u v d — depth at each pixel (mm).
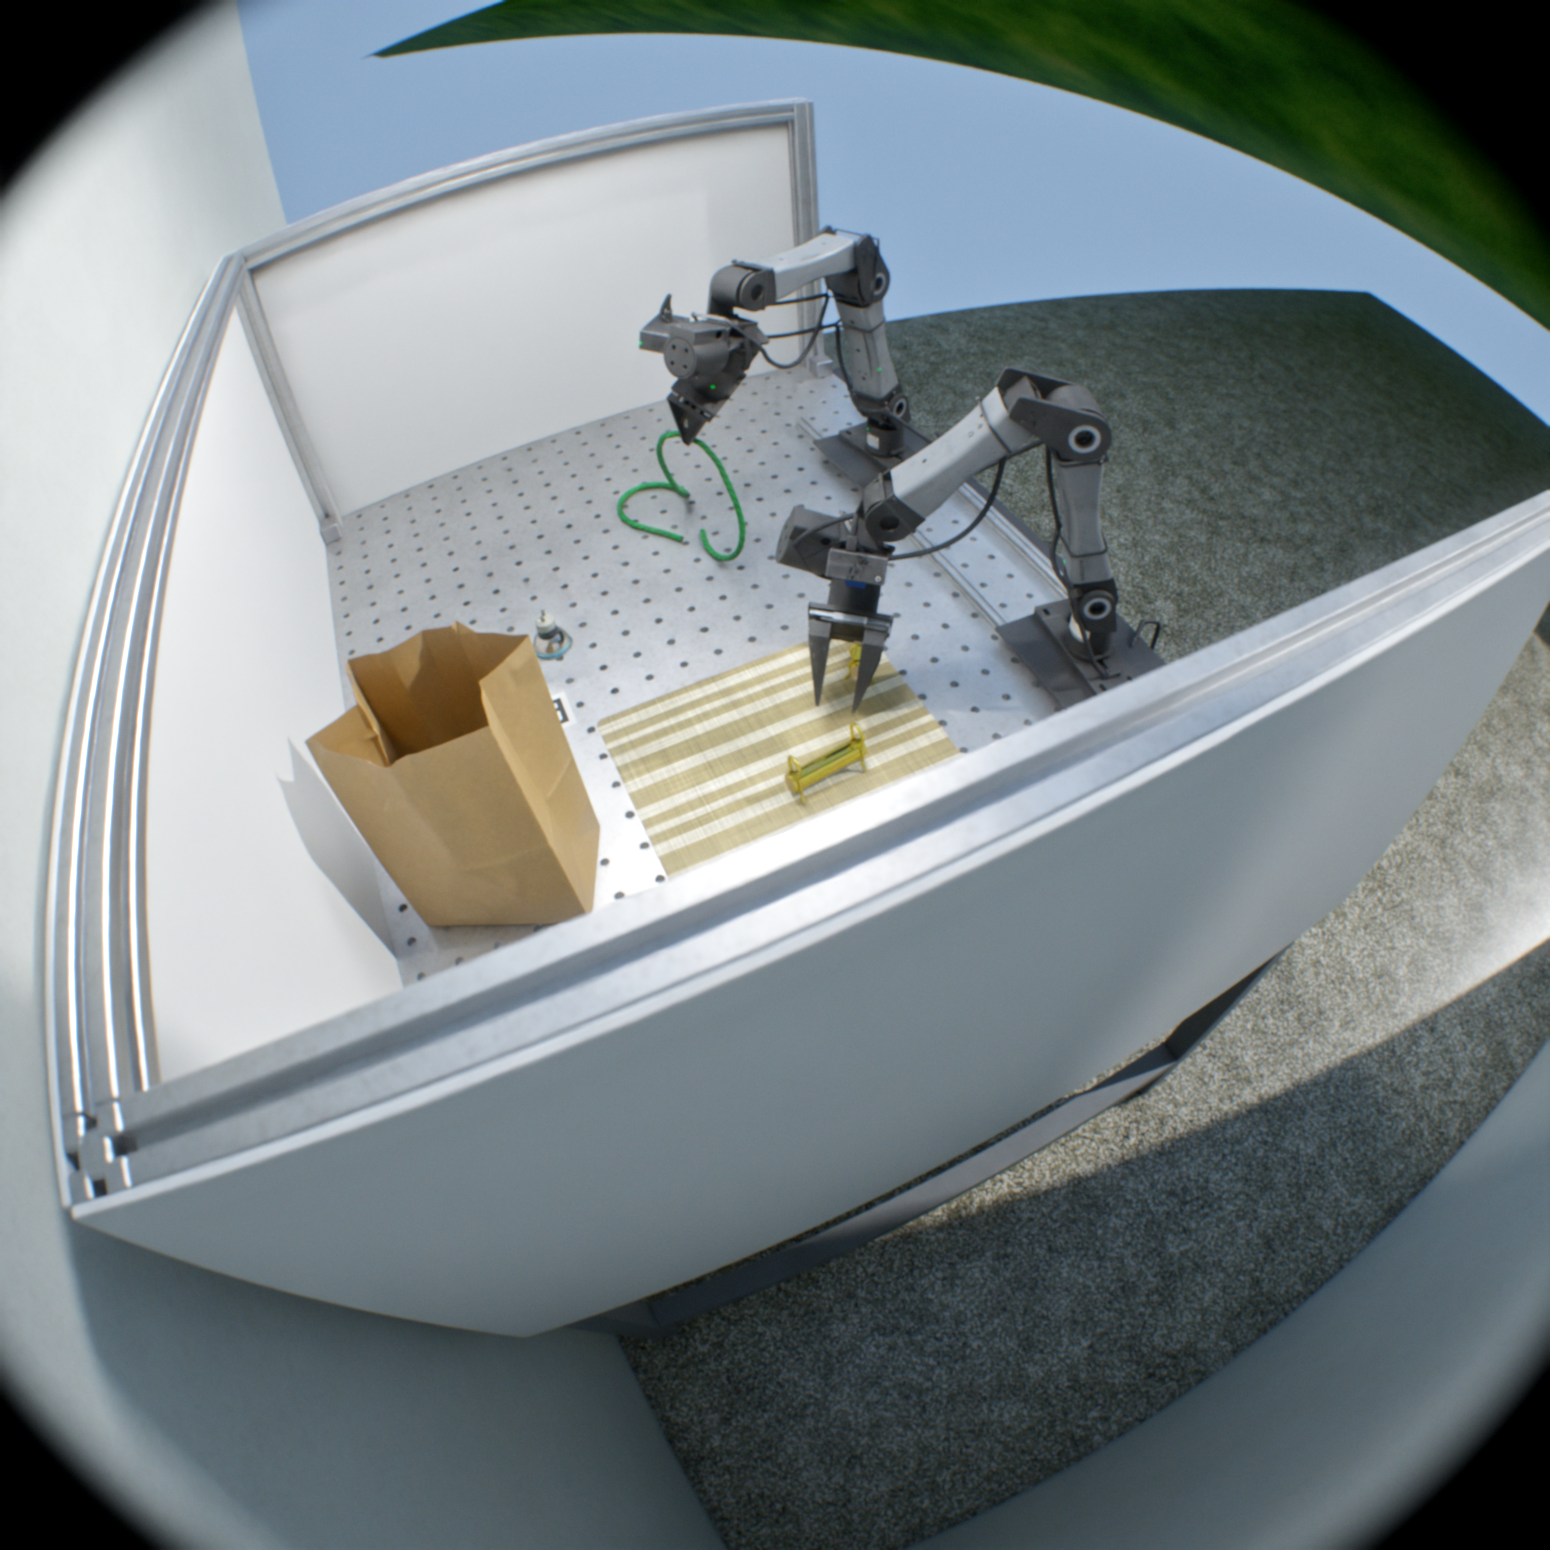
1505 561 414
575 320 1499
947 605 1304
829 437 1549
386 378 1410
